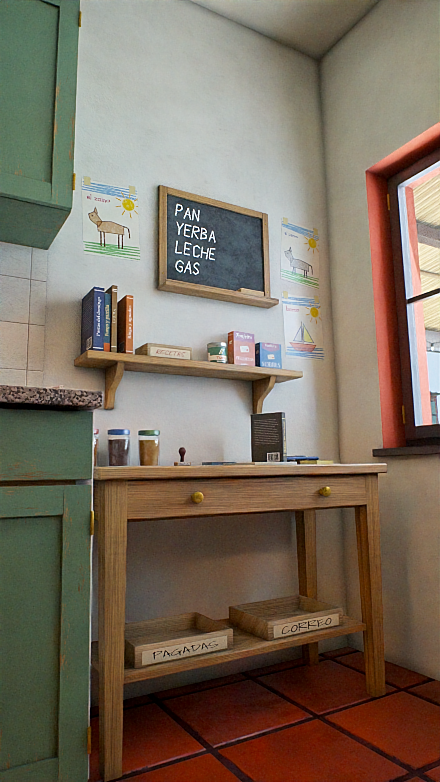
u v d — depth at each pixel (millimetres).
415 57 2064
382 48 2223
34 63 1510
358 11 2308
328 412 2305
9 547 1057
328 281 2415
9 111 1454
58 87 1528
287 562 2091
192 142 2145
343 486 1728
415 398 2101
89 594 1114
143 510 1378
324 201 2474
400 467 2011
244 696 1715
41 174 1476
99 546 1354
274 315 2231
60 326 1770
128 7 2081
